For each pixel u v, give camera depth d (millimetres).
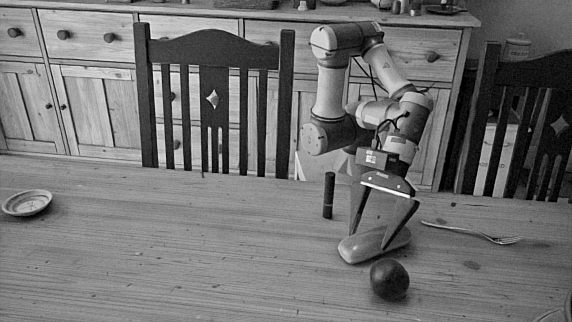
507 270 834
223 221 949
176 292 763
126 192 1043
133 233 905
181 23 2203
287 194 1052
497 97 2643
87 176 1104
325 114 1078
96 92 2440
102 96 2447
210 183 1088
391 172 848
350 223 887
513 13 2422
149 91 1171
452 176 2511
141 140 1215
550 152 1089
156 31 2238
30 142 2650
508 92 1056
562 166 1097
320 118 1080
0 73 2474
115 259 834
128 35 2266
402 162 851
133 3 2225
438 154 2352
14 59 2409
